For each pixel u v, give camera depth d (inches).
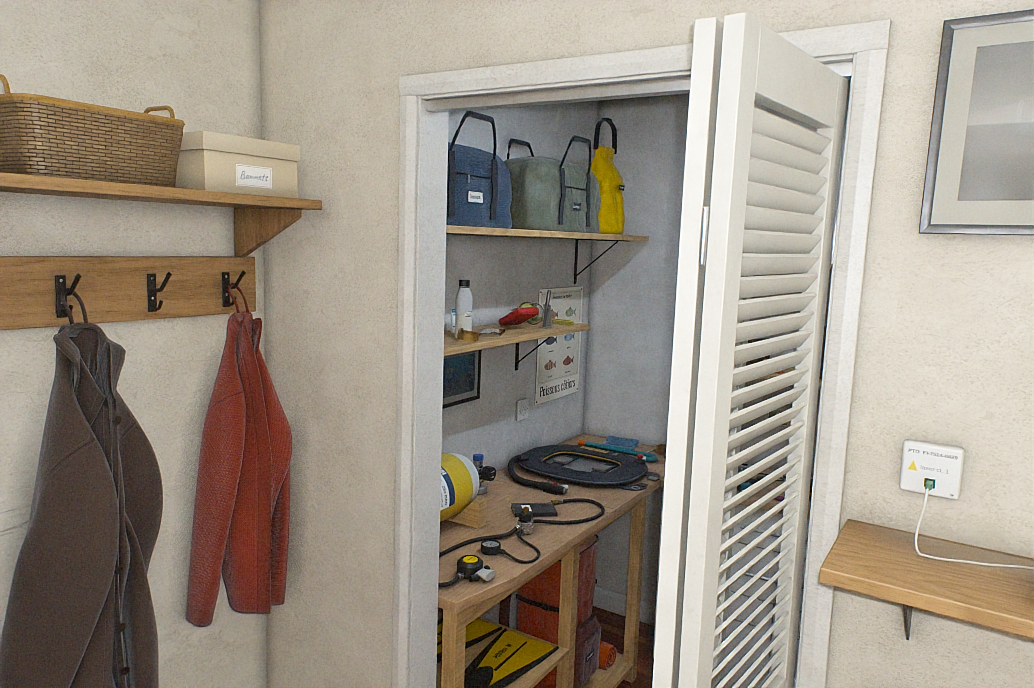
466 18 60.66
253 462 71.53
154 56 65.08
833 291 47.50
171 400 69.63
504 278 115.05
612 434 140.65
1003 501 44.09
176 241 68.43
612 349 138.94
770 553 109.47
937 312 44.89
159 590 70.71
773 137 39.97
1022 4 41.44
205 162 60.48
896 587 39.04
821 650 49.90
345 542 74.22
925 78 44.11
